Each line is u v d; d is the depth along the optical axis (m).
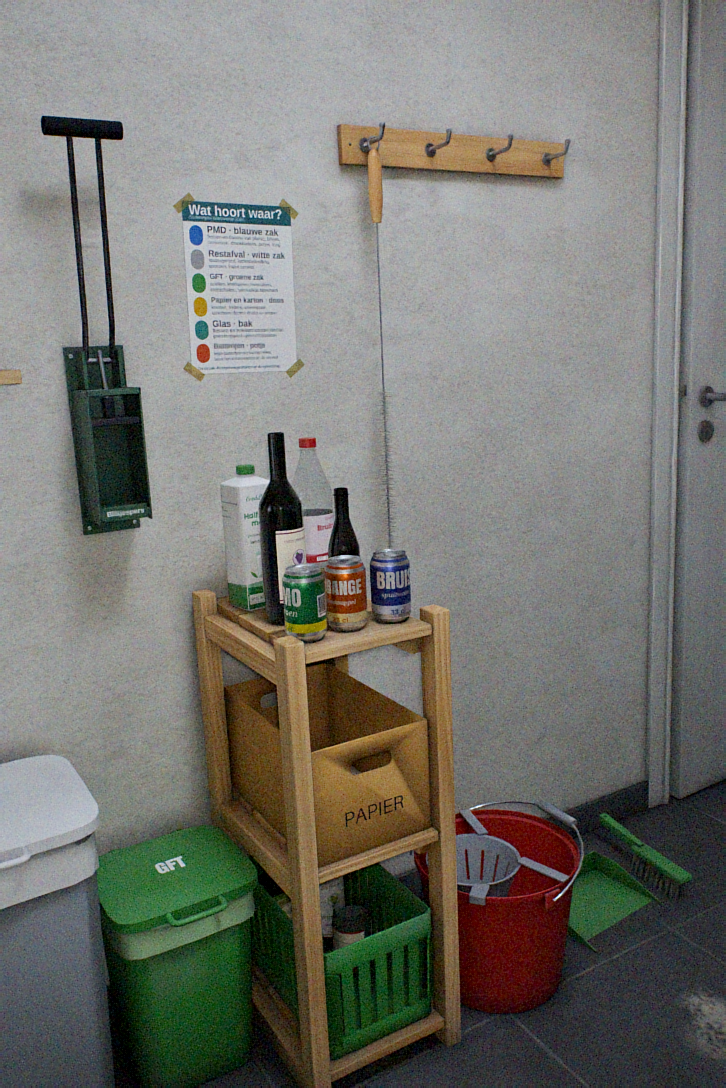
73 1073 1.412
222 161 1.627
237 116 1.628
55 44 1.462
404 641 1.557
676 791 2.505
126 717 1.696
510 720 2.185
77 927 1.373
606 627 2.301
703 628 2.445
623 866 2.211
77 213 1.453
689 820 2.403
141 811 1.740
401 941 1.599
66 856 1.340
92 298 1.551
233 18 1.598
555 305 2.059
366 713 1.730
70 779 1.477
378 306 1.831
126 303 1.580
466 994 1.758
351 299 1.798
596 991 1.795
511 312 2.000
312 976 1.487
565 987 1.810
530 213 1.985
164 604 1.700
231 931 1.579
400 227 1.829
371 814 1.522
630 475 2.261
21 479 1.538
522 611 2.150
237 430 1.720
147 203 1.572
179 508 1.686
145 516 1.552
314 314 1.763
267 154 1.667
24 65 1.444
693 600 2.404
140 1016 1.534
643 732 2.433
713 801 2.494
